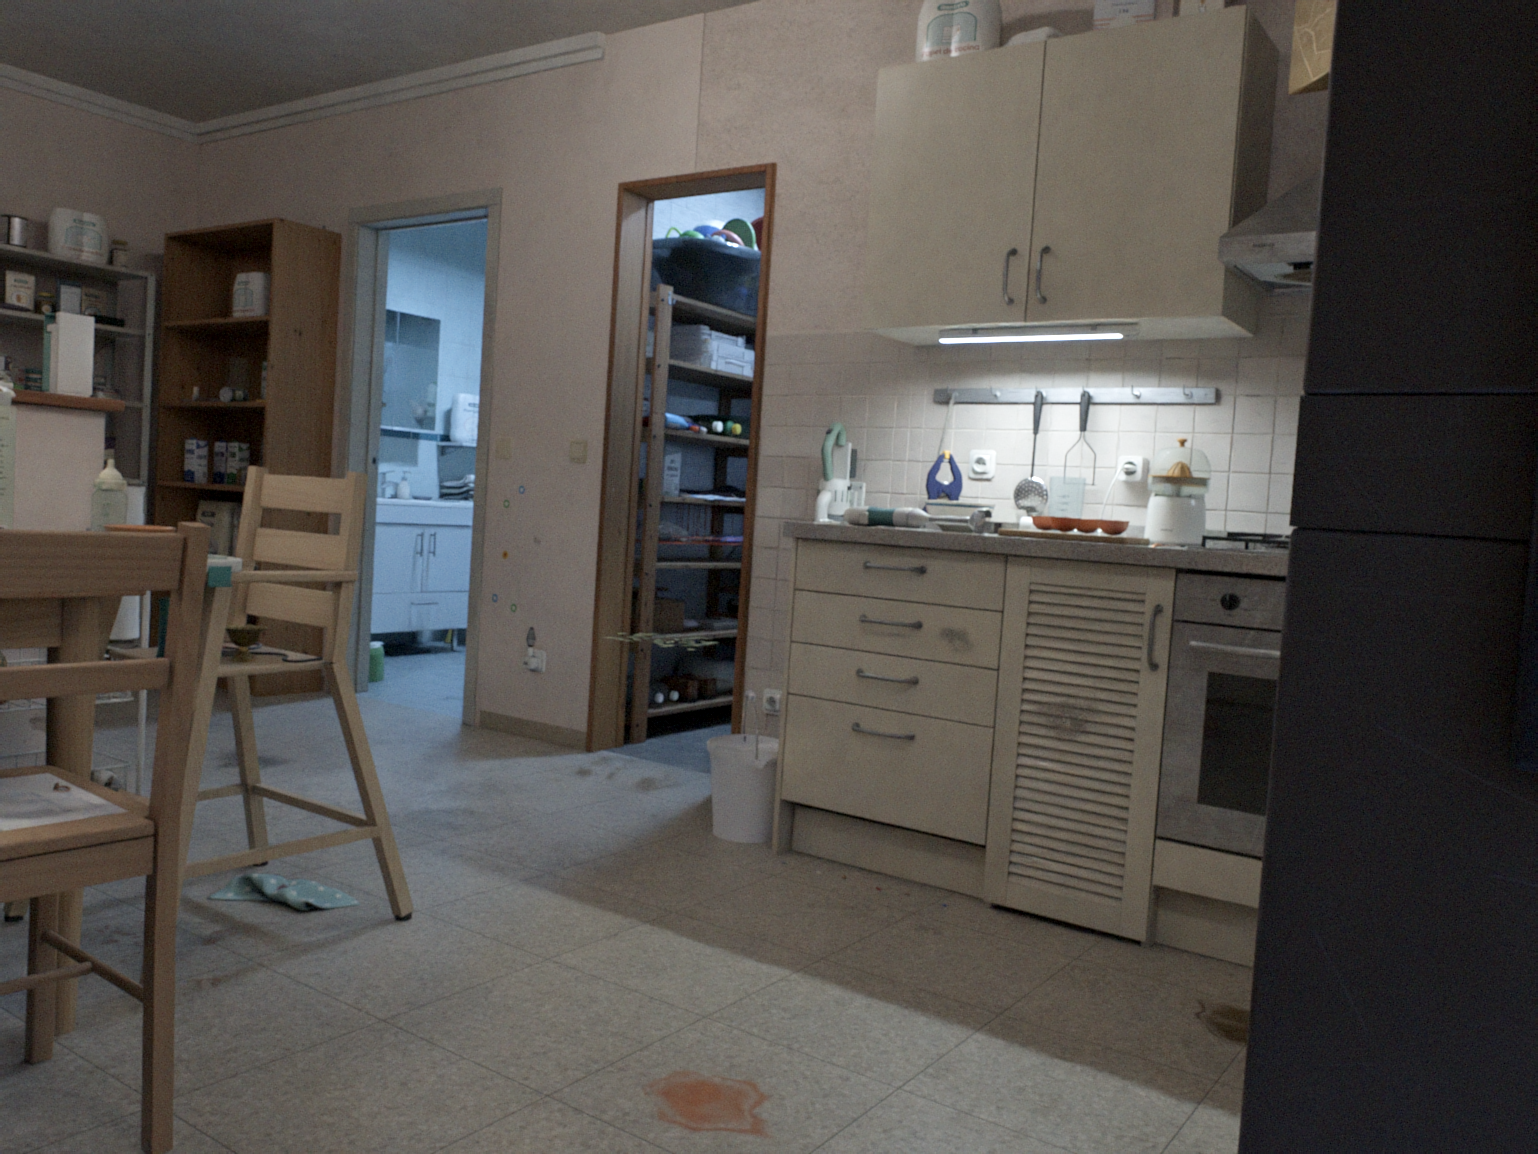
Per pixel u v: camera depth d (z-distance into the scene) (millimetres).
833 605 3186
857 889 3034
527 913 2708
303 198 5451
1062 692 2833
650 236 4487
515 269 4682
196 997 2166
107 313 5630
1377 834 217
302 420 5204
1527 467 204
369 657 5451
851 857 3233
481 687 4799
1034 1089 2019
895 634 3081
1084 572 2799
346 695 2527
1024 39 3227
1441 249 211
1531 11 203
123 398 5727
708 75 4152
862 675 3088
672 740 4783
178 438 5630
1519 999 205
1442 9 211
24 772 1846
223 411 5698
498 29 4424
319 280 5216
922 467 3685
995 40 3355
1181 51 2915
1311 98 3062
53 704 1956
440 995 2241
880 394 3767
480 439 4780
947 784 3000
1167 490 3014
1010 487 3522
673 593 5415
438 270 7162
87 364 3093
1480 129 207
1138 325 3042
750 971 2453
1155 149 2951
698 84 4169
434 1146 1726
